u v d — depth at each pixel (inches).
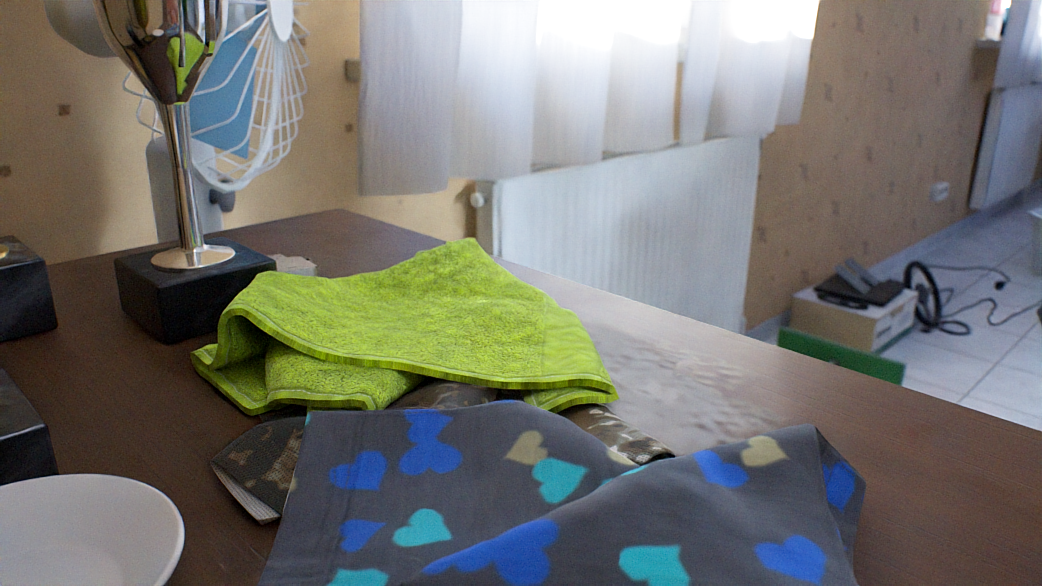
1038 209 133.48
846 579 9.68
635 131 65.68
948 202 148.53
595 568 9.59
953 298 121.59
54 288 22.49
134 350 18.44
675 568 9.67
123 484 11.58
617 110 64.98
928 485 13.34
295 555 11.18
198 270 19.31
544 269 65.23
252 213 49.58
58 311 20.77
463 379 15.53
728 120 74.39
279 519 12.39
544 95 59.19
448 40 48.45
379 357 15.79
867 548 11.76
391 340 17.00
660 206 74.47
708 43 68.04
